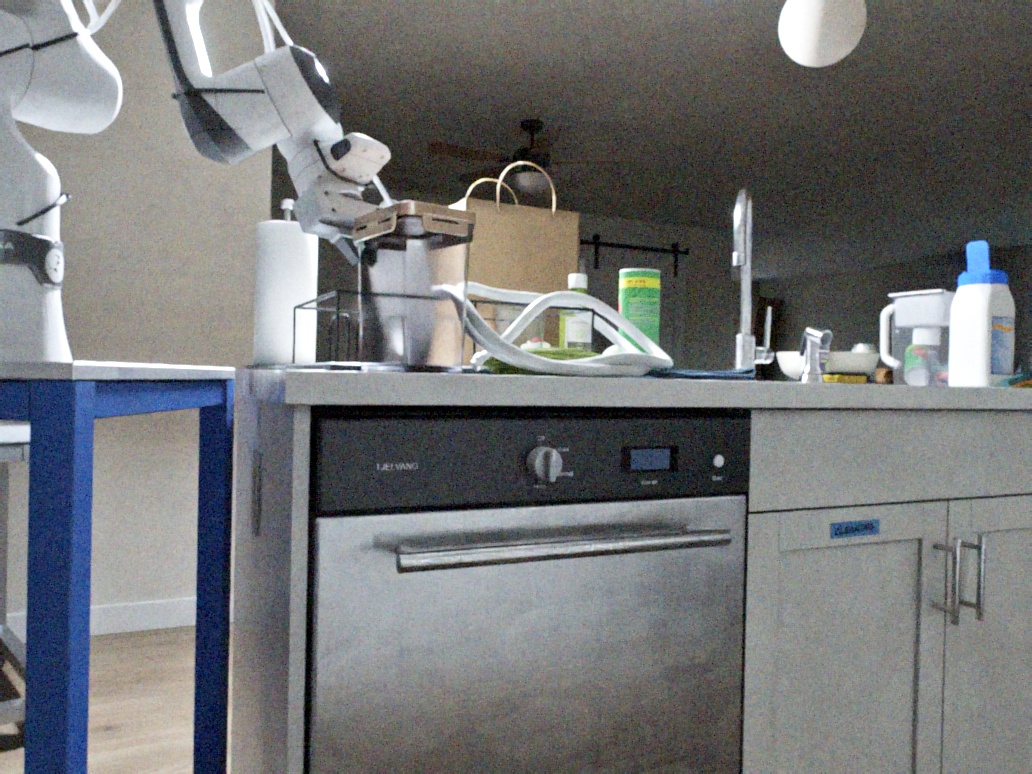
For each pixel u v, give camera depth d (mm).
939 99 4112
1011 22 3234
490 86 4071
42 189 859
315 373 816
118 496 2691
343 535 848
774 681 1121
